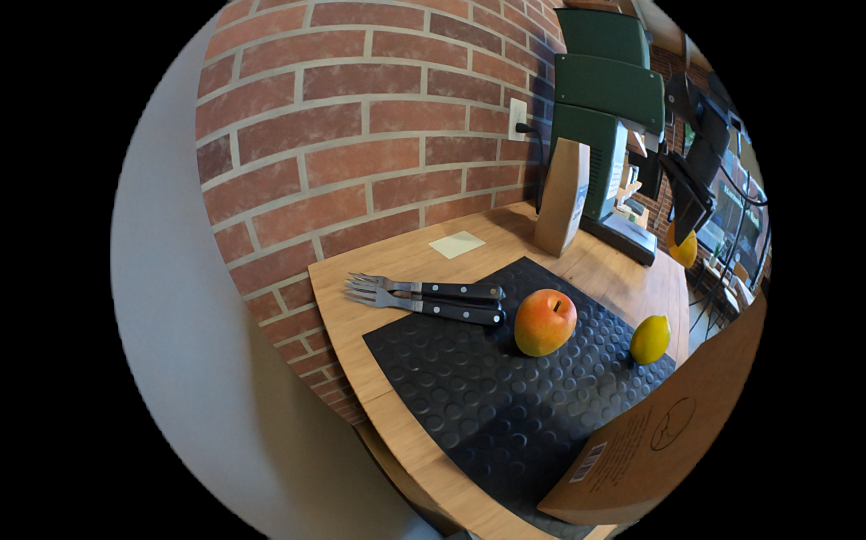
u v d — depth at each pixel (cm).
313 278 31.6
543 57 41.0
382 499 28.3
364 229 39.0
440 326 25.2
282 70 16.6
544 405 16.3
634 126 31.2
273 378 26.9
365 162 33.1
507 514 7.2
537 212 53.2
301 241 32.3
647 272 34.8
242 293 27.7
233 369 15.3
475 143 44.4
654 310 25.3
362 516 14.0
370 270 34.2
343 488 19.3
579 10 17.9
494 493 9.3
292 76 18.3
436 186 44.1
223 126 15.0
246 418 11.8
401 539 12.4
